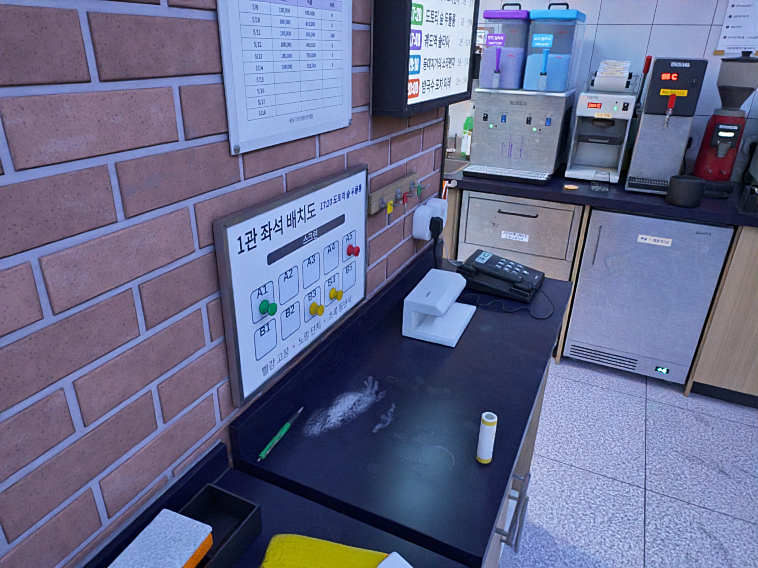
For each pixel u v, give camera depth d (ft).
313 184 2.792
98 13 1.576
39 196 1.524
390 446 2.742
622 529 5.834
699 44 8.139
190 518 2.221
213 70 2.039
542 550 5.568
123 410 1.974
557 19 7.473
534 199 8.088
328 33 2.673
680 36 8.204
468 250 8.877
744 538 5.761
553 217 8.055
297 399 3.048
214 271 2.277
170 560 1.840
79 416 1.810
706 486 6.439
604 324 8.212
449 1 3.614
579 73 8.993
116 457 1.985
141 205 1.853
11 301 1.509
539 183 7.975
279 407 2.879
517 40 8.777
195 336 2.253
